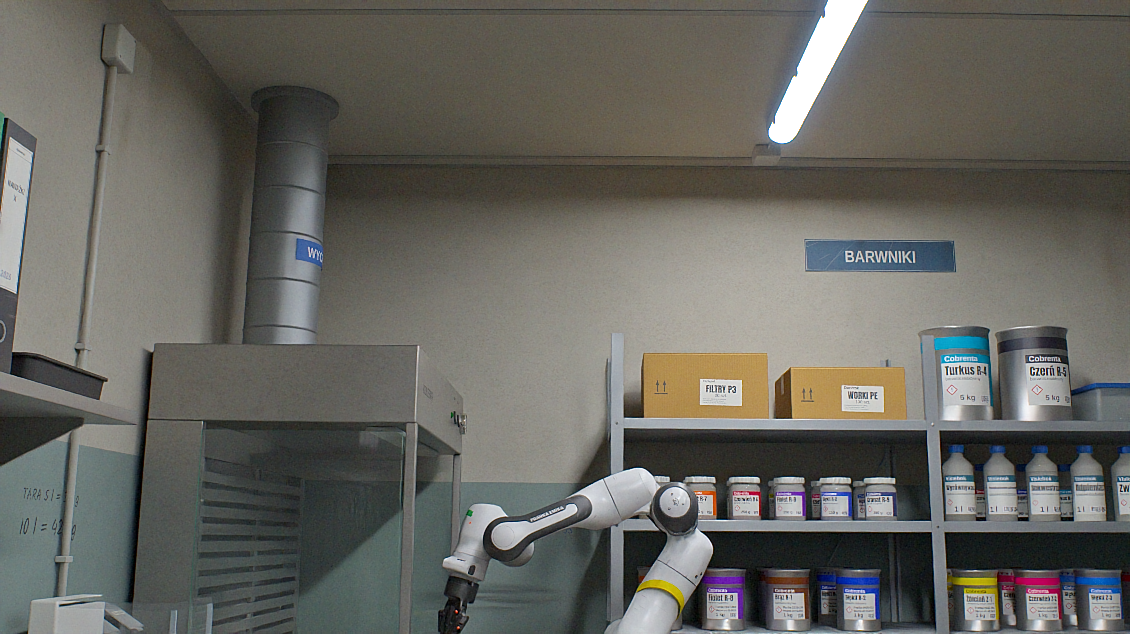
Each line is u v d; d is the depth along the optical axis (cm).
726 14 254.5
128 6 237.7
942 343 318.8
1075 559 334.8
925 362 303.1
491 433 345.1
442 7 253.3
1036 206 357.8
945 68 282.4
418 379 246.4
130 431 241.5
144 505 240.9
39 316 199.8
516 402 347.0
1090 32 260.5
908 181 360.1
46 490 202.7
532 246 357.2
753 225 357.7
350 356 247.1
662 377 312.2
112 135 230.7
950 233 356.3
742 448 343.2
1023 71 283.3
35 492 198.5
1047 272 353.2
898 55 275.3
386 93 303.1
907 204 358.5
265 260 291.1
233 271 313.2
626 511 251.6
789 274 354.2
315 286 296.9
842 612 298.3
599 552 337.3
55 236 205.8
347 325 352.8
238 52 277.6
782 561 336.0
